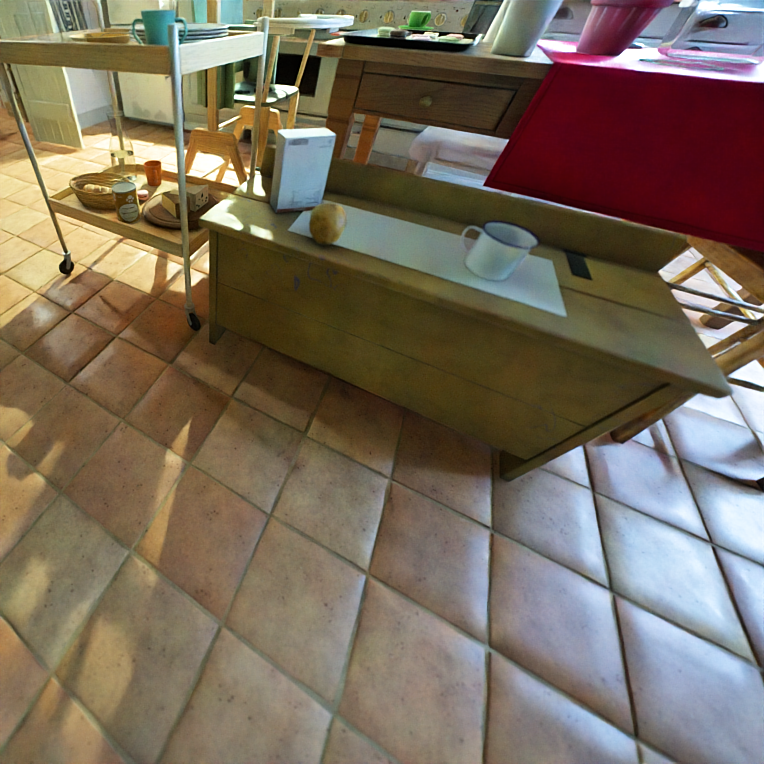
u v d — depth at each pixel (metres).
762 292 0.612
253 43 0.797
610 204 0.674
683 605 0.585
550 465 0.782
